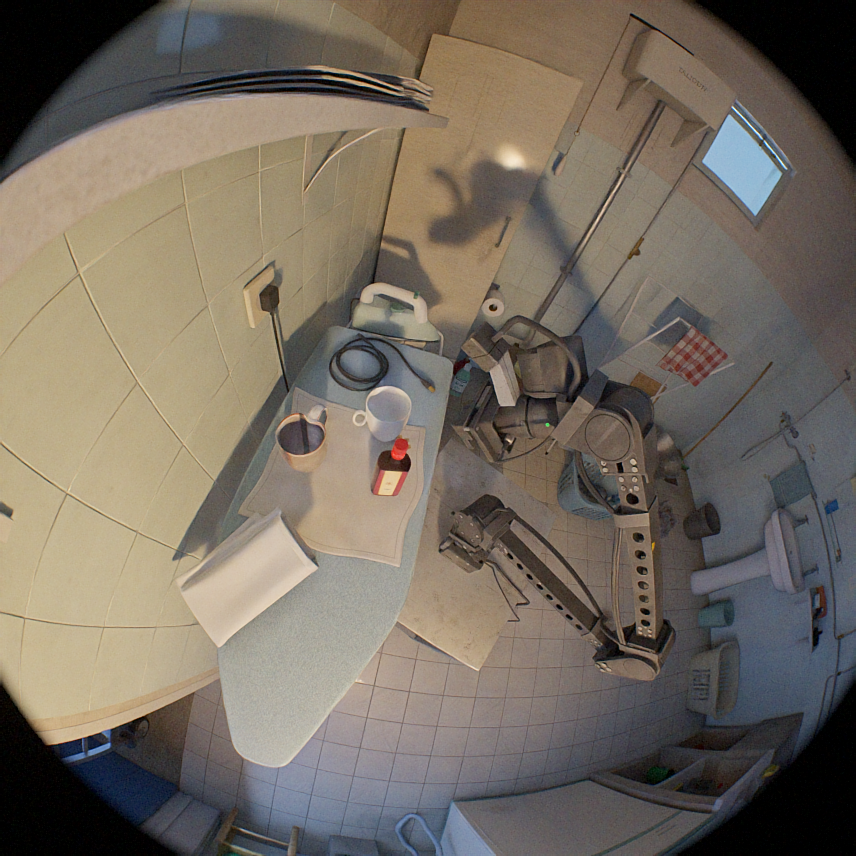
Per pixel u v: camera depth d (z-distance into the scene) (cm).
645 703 102.9
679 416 201.7
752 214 77.0
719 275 110.1
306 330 77.4
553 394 30.6
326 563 46.8
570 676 110.9
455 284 128.6
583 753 85.1
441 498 73.3
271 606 40.1
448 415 181.7
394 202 101.8
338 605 43.4
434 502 72.2
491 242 109.3
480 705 97.9
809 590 65.1
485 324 33.1
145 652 28.0
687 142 67.7
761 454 145.3
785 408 128.8
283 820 45.2
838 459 77.4
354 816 55.2
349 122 12.8
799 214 57.6
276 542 40.4
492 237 107.5
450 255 117.6
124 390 23.6
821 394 96.8
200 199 24.0
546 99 60.0
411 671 102.2
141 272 20.8
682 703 101.9
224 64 13.2
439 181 92.5
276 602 40.8
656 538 28.2
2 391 8.1
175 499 37.7
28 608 8.7
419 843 49.0
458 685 102.1
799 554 89.1
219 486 52.4
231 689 30.3
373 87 14.7
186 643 41.7
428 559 64.1
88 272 14.3
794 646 63.4
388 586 47.3
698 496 198.5
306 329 77.1
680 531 179.3
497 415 37.5
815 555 77.9
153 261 21.8
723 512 167.9
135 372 24.8
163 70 8.0
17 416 10.1
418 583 60.6
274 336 59.7
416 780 72.1
